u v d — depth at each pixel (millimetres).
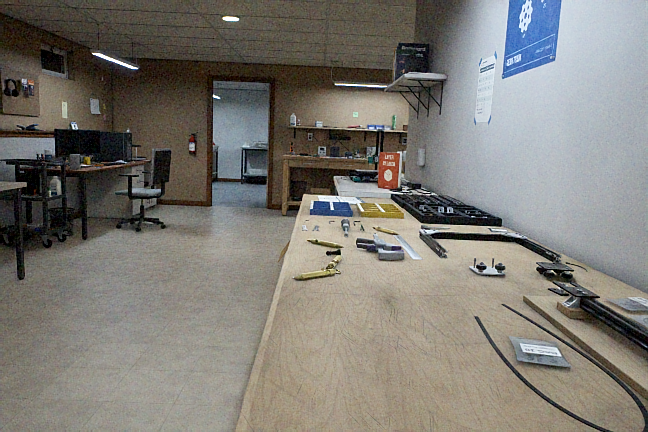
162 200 8090
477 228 1783
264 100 12283
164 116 7896
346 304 896
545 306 896
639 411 570
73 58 6597
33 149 5486
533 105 1695
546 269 1119
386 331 777
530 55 1735
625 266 1157
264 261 4707
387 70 7815
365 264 1192
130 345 2738
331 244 1359
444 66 2957
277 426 509
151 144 7961
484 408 562
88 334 2860
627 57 1183
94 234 5577
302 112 7903
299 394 574
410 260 1253
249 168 12535
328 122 7930
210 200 8106
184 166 8019
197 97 7855
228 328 3039
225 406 2165
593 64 1330
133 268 4270
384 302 916
